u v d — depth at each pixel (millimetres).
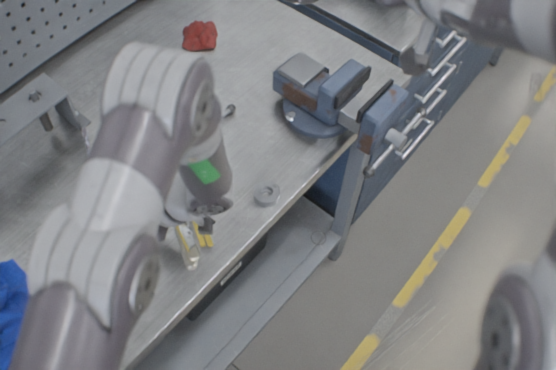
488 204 2056
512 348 279
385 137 975
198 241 904
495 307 307
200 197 682
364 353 1710
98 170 411
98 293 377
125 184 409
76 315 375
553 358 257
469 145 2218
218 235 913
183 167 610
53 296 376
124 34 1189
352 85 944
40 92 934
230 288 1605
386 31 1231
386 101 928
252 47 1175
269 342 1719
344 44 1196
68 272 381
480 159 2179
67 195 942
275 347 1711
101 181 407
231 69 1134
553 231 267
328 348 1716
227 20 1226
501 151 2209
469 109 2335
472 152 2197
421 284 1855
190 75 431
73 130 1026
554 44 258
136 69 429
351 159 1401
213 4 1259
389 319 1779
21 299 820
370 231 1966
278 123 1055
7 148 995
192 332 1523
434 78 1633
